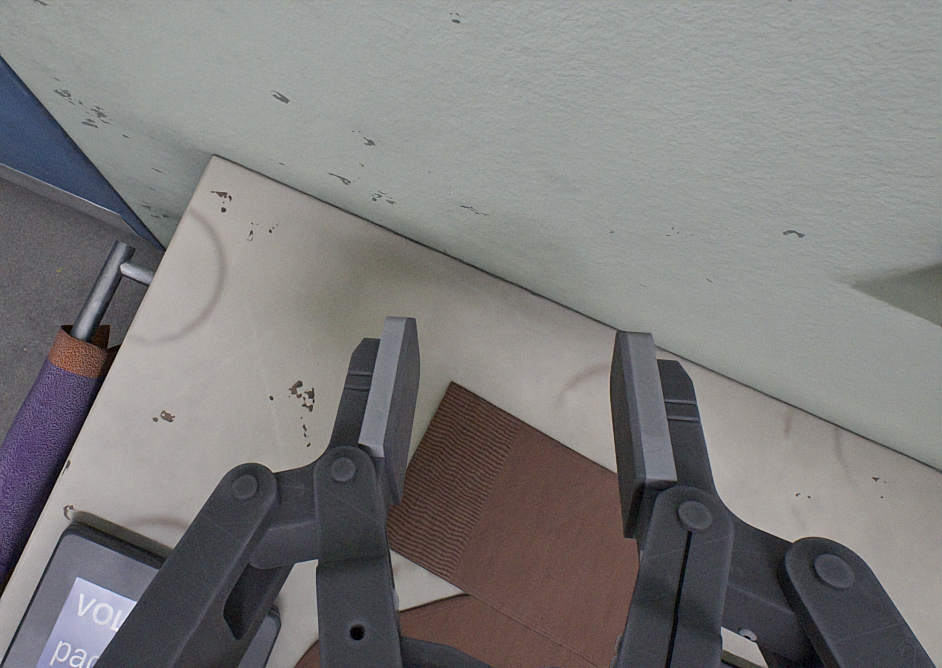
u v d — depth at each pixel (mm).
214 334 356
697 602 106
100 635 312
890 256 182
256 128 303
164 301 357
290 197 373
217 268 363
